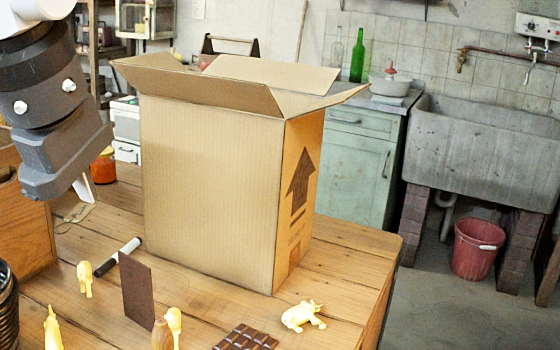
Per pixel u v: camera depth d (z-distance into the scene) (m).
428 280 2.347
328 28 2.746
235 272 0.788
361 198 2.407
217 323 0.702
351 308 0.758
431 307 2.130
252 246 0.753
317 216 1.062
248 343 0.662
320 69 0.870
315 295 0.787
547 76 2.296
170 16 3.184
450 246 2.689
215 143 0.719
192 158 0.748
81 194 0.504
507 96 2.428
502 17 2.315
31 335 0.626
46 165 0.412
